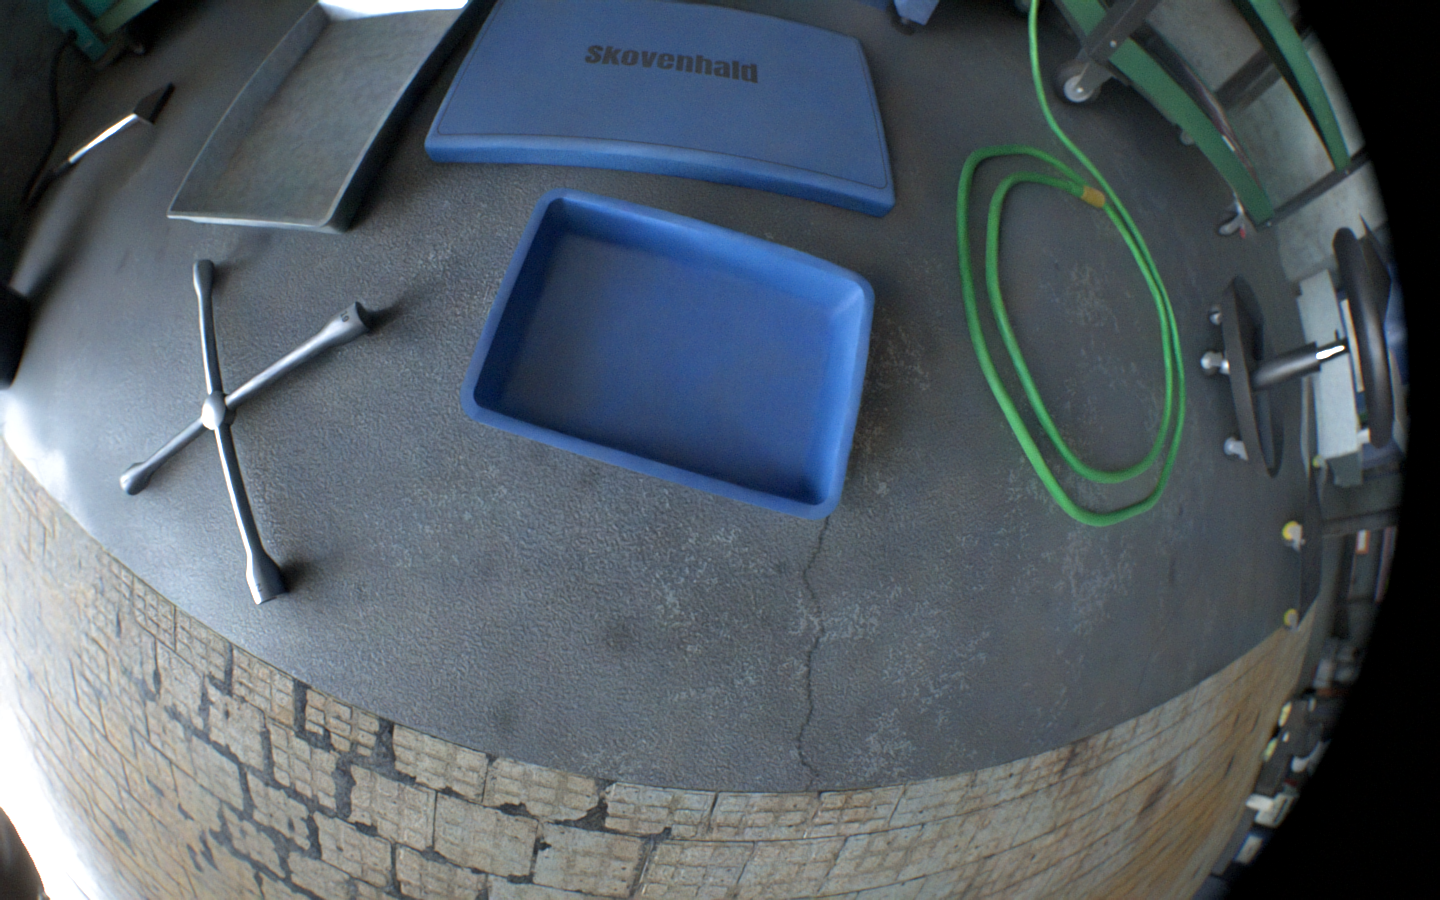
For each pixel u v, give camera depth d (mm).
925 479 346
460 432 355
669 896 270
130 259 400
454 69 435
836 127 375
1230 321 286
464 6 405
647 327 369
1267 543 294
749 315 371
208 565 328
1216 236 434
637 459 302
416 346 369
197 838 245
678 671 320
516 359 363
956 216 393
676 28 402
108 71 557
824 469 313
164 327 377
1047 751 282
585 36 399
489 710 312
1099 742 273
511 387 360
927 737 299
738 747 305
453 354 367
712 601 330
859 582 331
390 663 318
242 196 406
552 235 366
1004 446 351
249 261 390
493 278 380
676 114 375
